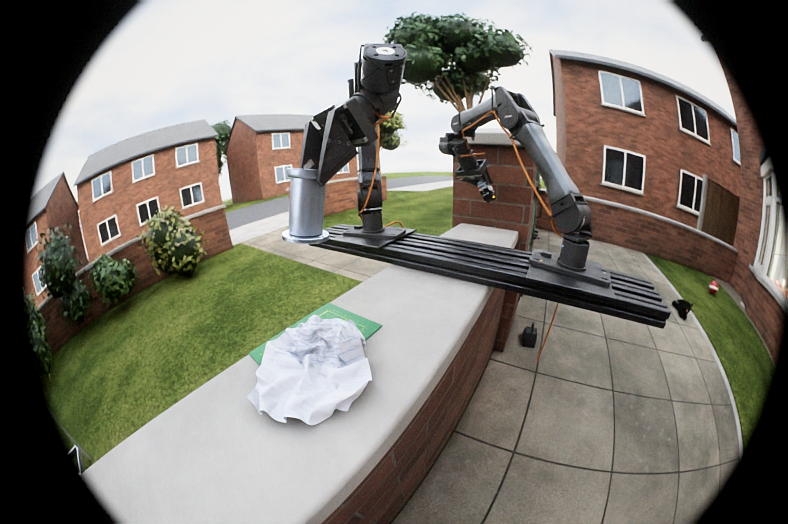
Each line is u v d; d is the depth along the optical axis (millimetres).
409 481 437
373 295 460
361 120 263
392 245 606
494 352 1132
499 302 872
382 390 256
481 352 763
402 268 571
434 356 305
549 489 457
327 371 263
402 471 356
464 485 549
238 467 141
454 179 921
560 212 393
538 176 1626
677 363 689
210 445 153
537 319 1344
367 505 257
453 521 431
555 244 2665
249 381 253
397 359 303
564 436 633
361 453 182
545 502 417
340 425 211
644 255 2330
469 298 434
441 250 568
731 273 1084
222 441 163
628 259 2170
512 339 1207
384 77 243
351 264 2280
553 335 1189
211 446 152
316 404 215
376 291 474
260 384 248
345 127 264
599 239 2825
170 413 168
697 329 822
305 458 170
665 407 513
